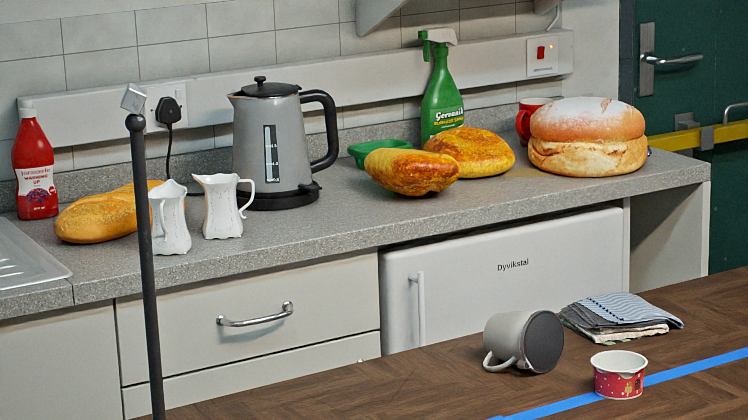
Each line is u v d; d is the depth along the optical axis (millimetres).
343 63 3062
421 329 2698
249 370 2596
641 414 2249
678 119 3650
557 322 2437
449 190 2860
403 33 3169
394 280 2696
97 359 2448
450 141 2958
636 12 3516
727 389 2331
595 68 3455
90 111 2814
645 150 2956
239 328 2568
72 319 2410
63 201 2865
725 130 3630
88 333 2430
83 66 2835
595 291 2940
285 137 2754
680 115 3650
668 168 2967
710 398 2299
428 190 2789
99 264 2472
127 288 2422
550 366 2429
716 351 2491
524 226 2830
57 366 2415
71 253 2540
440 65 3129
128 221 2617
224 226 2585
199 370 2558
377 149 2845
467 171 2906
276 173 2756
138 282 2430
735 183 3798
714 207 3780
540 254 2850
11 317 2335
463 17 3235
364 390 2379
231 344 2567
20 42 2764
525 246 2828
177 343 2515
